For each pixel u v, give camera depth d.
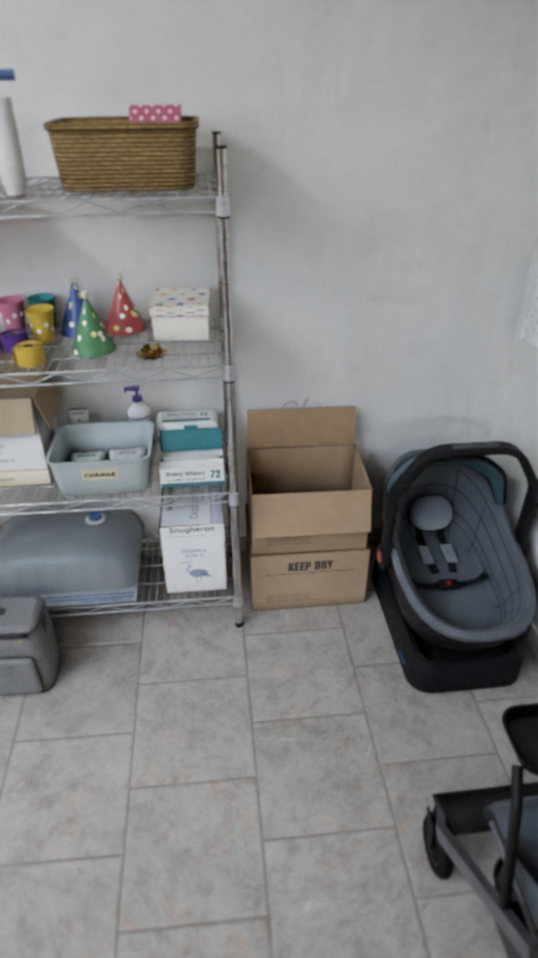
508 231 1.842
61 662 1.975
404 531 2.145
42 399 1.731
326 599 2.170
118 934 1.348
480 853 1.492
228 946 1.330
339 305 1.919
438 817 1.333
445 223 1.811
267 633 2.083
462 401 2.160
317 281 1.870
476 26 1.540
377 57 1.558
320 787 1.633
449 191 1.761
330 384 2.070
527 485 2.008
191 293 1.740
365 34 1.528
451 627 1.729
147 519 2.307
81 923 1.364
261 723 1.794
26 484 1.819
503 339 2.042
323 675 1.937
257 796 1.614
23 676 1.796
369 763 1.690
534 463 1.955
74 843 1.509
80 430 1.882
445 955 1.315
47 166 1.621
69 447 1.898
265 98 1.585
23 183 1.353
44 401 1.740
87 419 1.953
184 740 1.748
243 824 1.552
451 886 1.431
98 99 1.548
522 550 1.950
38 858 1.479
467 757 1.705
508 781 1.646
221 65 1.534
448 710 1.831
